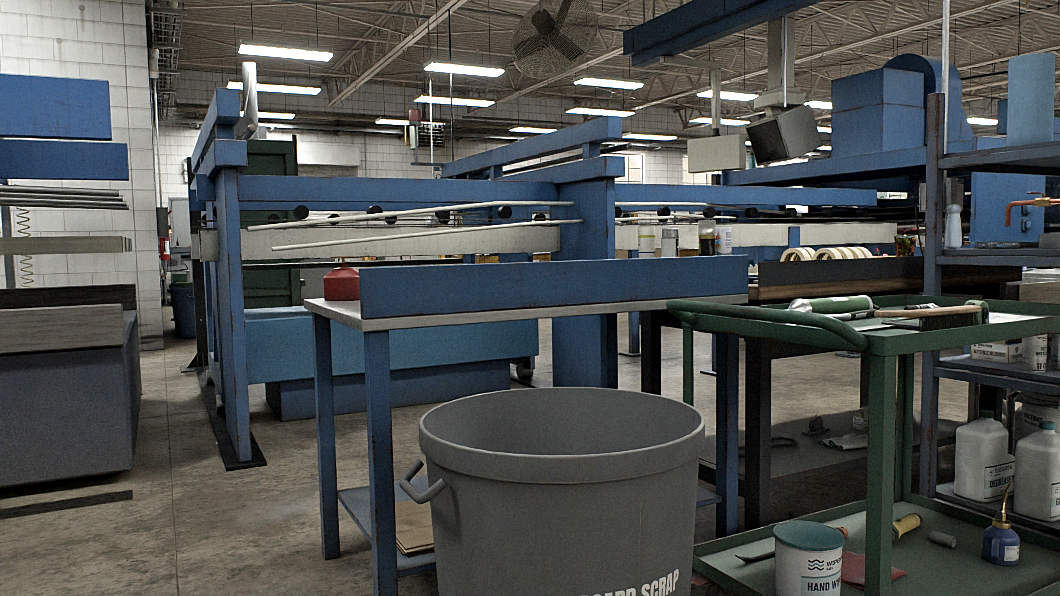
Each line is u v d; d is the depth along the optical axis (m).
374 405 1.732
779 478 2.451
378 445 1.742
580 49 7.832
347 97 17.129
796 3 6.292
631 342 6.448
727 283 2.188
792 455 2.682
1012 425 3.031
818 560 1.650
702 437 1.320
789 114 7.561
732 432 2.260
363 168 17.403
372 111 17.420
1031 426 2.481
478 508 1.226
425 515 2.117
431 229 4.358
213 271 4.425
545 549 1.189
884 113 6.805
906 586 1.796
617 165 4.214
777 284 2.283
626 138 20.712
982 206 5.765
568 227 4.664
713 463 2.611
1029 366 2.229
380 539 1.758
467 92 18.499
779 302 2.443
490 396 1.658
